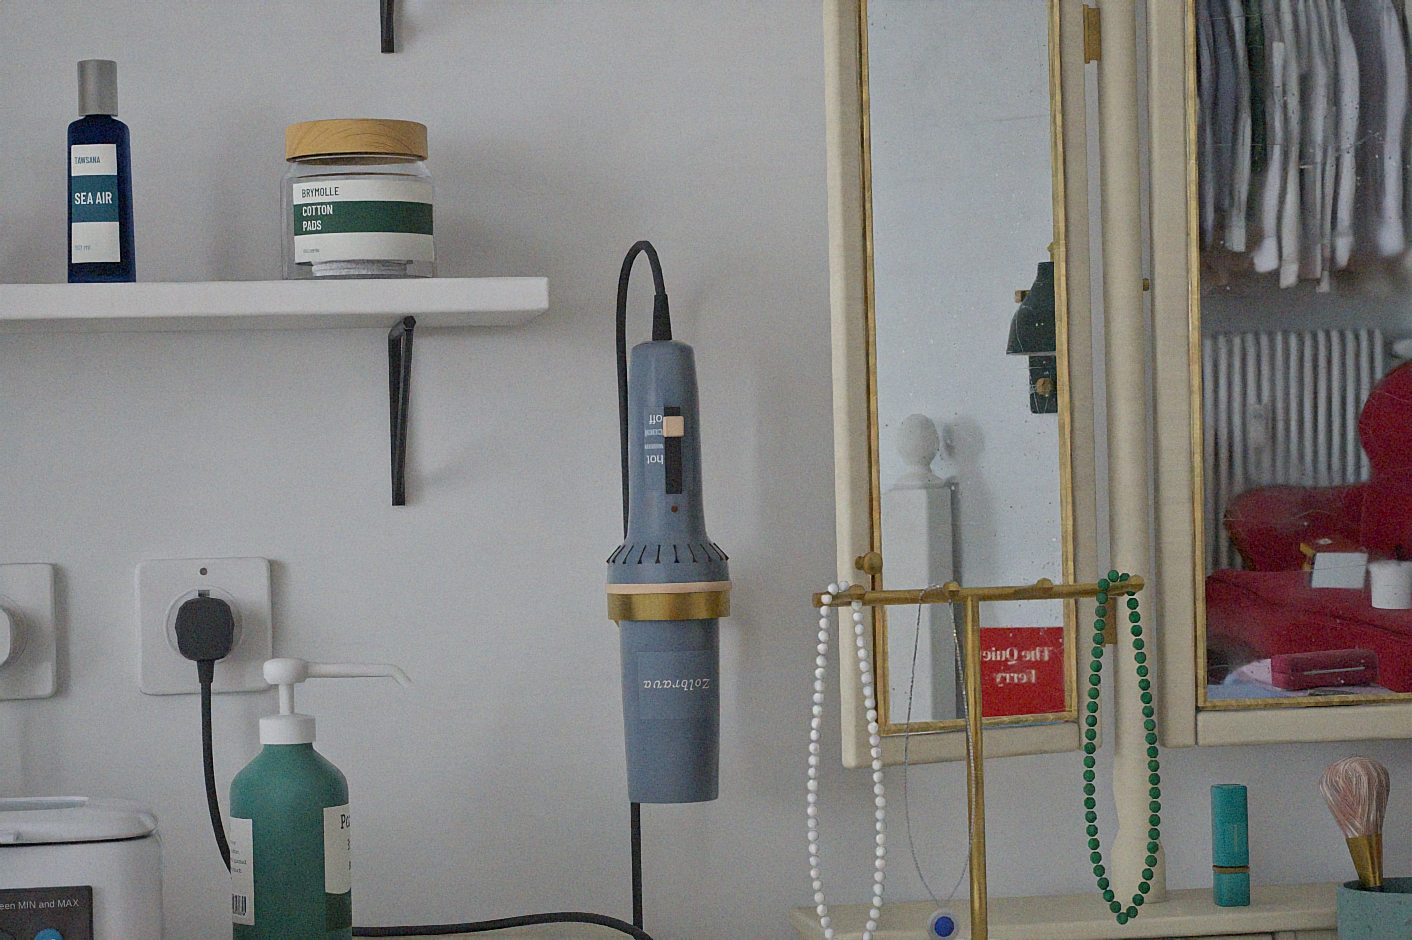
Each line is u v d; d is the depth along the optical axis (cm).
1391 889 189.4
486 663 198.4
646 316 200.4
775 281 201.7
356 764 197.0
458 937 192.0
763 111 201.8
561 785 199.1
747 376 201.4
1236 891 193.3
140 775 194.9
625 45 200.4
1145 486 196.8
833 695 201.9
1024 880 203.7
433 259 188.2
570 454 199.5
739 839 200.8
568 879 199.0
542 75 199.6
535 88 199.5
